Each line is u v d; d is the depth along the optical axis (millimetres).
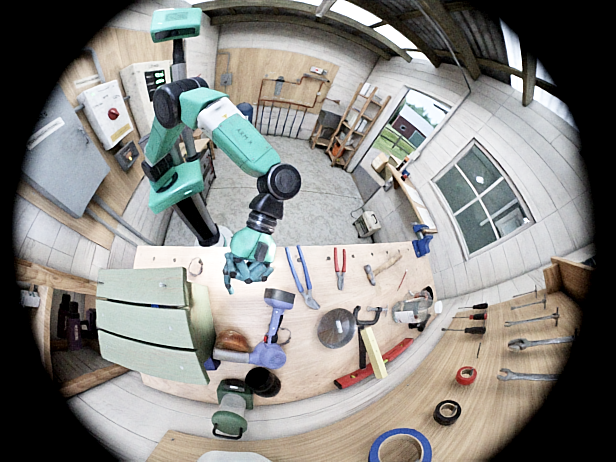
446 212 821
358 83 1351
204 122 123
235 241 223
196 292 266
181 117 109
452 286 712
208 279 367
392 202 1511
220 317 328
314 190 1963
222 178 1609
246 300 380
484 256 430
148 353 71
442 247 876
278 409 190
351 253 569
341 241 1701
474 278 500
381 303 504
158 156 198
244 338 291
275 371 291
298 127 2371
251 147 181
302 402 230
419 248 728
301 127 2378
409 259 680
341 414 149
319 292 460
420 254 718
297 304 421
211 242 1091
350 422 103
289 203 1727
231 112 137
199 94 91
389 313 491
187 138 345
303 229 1618
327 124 2004
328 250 543
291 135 2544
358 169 2728
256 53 685
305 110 1913
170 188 363
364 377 291
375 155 3716
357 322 425
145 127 310
